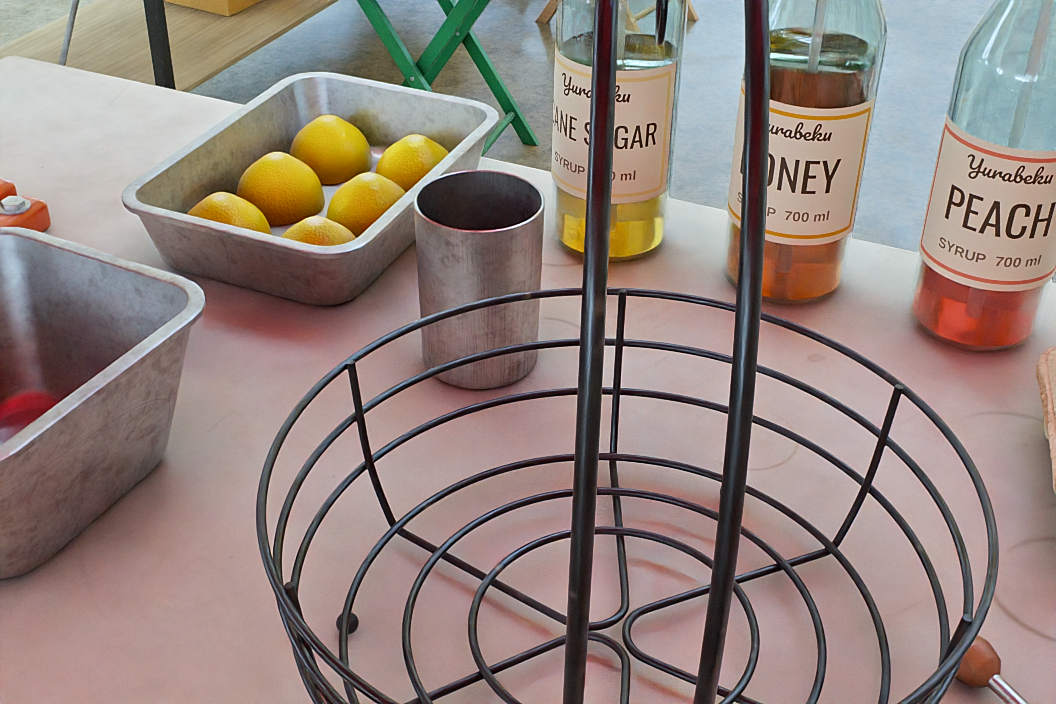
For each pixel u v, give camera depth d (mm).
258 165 867
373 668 565
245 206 826
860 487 668
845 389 737
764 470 678
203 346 758
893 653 577
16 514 568
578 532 335
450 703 550
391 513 621
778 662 572
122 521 637
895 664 572
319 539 629
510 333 711
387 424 703
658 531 639
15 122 994
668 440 696
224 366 743
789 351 766
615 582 610
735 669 568
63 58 2508
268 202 859
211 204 817
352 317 786
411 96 930
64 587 600
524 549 607
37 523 585
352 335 770
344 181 915
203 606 592
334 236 797
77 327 682
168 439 670
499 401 655
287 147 943
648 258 848
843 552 629
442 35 2454
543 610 582
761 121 314
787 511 633
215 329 773
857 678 565
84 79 1061
